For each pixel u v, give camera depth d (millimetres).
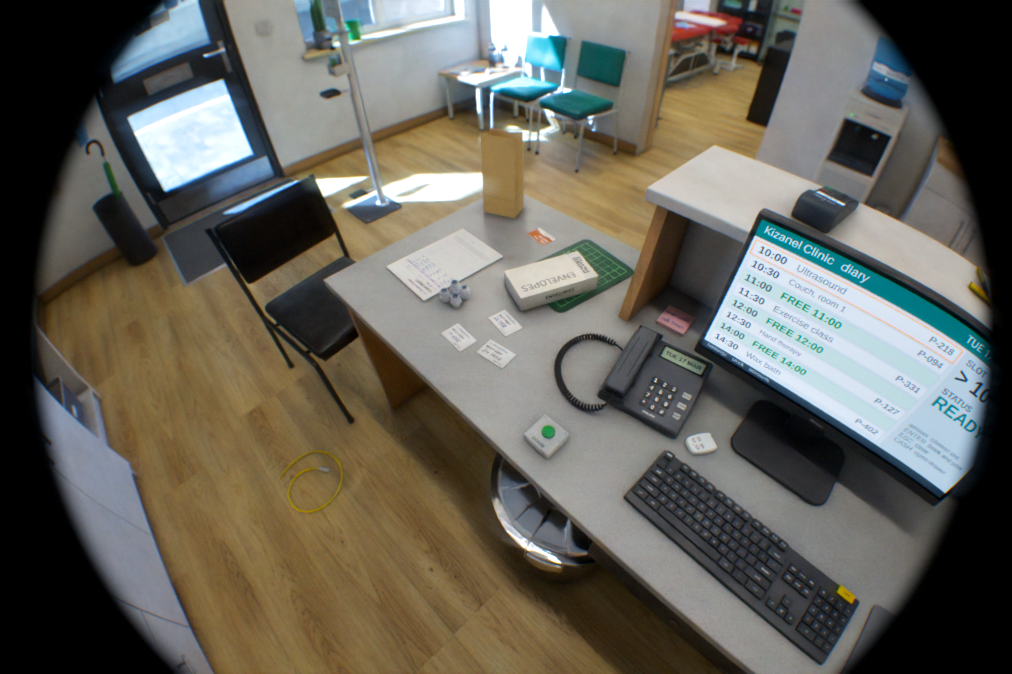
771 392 783
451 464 1617
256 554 1379
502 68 3698
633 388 914
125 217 2362
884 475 783
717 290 1087
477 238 1370
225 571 1333
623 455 847
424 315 1132
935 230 1763
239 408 1800
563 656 1178
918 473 619
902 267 689
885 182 2185
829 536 712
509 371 998
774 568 666
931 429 577
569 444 866
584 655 1177
